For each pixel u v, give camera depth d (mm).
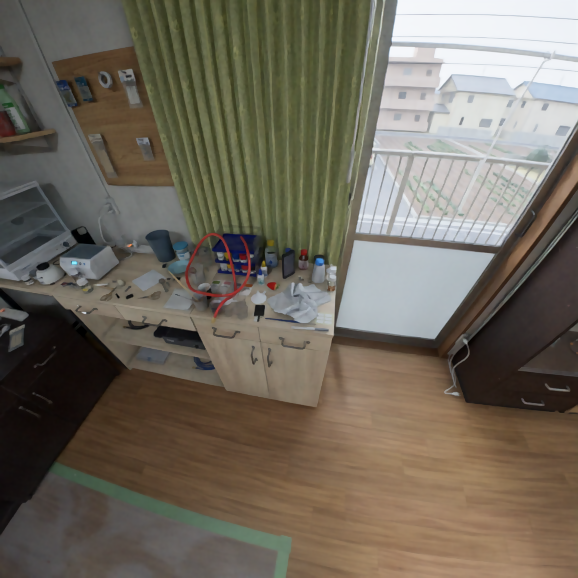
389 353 1624
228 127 813
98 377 1347
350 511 992
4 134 859
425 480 1065
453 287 1280
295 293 934
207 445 1211
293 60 681
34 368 994
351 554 880
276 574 840
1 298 1227
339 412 1332
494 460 1103
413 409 1328
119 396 1412
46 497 1006
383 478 1082
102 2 655
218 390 1445
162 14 635
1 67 791
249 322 863
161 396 1416
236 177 936
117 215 1265
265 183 945
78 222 1358
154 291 1005
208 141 859
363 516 976
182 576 831
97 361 1332
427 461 1126
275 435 1247
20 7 672
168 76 729
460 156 1750
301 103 725
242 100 752
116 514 978
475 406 1320
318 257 1052
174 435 1247
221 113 803
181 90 782
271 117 768
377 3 639
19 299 1348
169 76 730
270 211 1049
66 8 673
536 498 961
